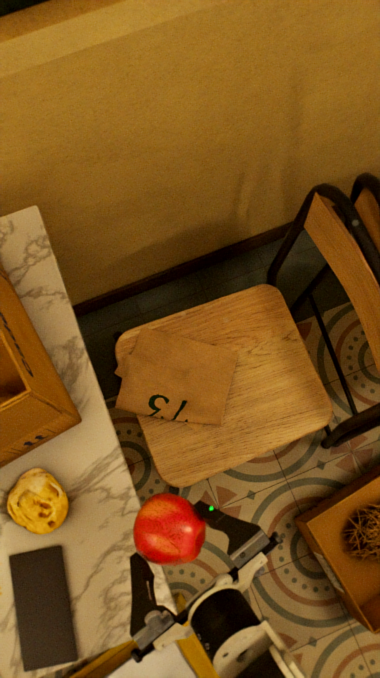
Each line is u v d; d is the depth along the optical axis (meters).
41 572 0.793
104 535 0.813
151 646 0.526
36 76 0.808
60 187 1.078
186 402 1.127
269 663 0.446
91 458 0.844
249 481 1.546
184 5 0.814
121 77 0.876
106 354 1.653
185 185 1.253
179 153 1.130
